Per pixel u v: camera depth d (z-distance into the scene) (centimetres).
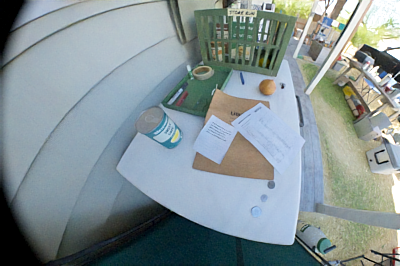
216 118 29.9
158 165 23.1
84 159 16.6
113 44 18.5
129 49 23.8
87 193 16.3
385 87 84.1
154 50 34.0
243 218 17.7
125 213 30.1
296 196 19.8
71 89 11.7
